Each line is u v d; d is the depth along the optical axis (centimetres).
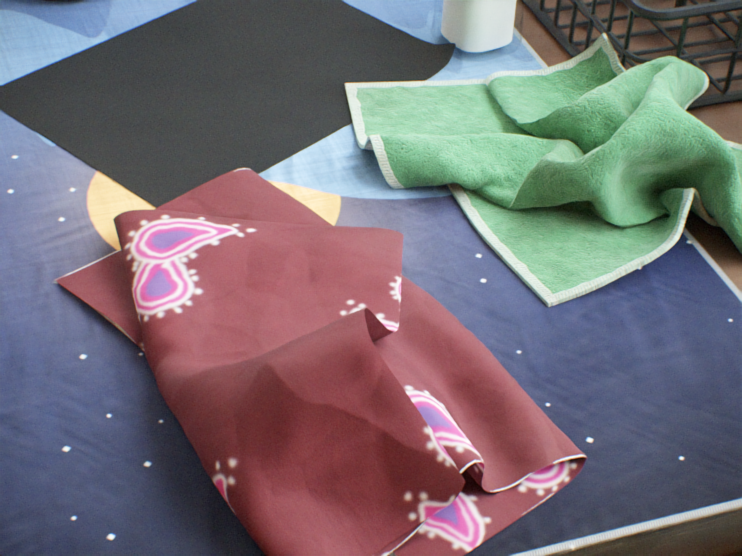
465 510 56.9
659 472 59.2
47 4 85.6
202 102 78.4
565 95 79.4
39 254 68.0
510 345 64.7
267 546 53.6
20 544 55.0
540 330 65.5
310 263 65.1
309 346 55.3
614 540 57.2
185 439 59.4
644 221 71.2
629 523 57.1
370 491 55.1
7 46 81.8
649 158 69.4
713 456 60.1
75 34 83.2
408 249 69.6
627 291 67.9
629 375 63.5
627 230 71.1
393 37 84.5
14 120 76.3
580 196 69.0
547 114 77.8
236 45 83.0
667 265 69.5
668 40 86.1
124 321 64.0
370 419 54.6
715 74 83.4
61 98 78.0
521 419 59.3
